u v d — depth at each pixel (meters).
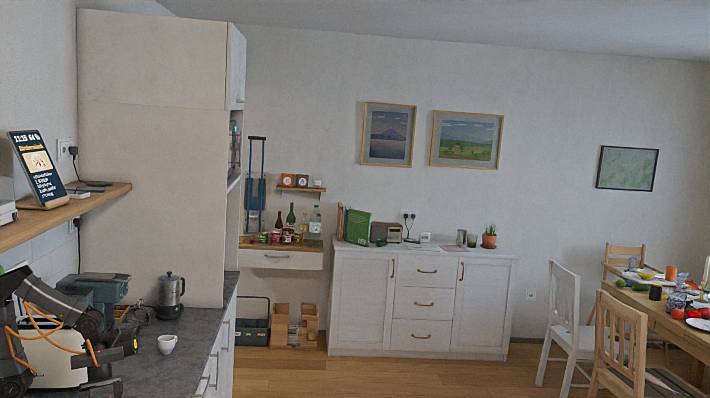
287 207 4.433
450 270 4.204
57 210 1.793
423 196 4.510
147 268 2.507
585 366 4.423
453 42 4.328
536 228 4.635
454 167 4.470
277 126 4.322
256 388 3.705
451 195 4.528
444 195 4.523
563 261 4.703
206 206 2.483
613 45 3.964
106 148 2.407
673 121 4.580
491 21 3.316
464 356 4.363
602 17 2.973
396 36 4.266
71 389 1.778
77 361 1.457
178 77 2.383
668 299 3.467
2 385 1.530
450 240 4.590
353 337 4.236
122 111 2.387
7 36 1.802
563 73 4.440
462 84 4.388
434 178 4.493
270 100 4.285
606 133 4.550
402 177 4.470
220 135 2.437
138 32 2.341
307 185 4.313
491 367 4.274
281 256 4.154
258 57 4.226
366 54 4.289
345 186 4.444
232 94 2.496
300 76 4.275
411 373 4.076
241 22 4.132
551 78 4.439
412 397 3.737
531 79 4.427
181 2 3.458
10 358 1.519
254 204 4.373
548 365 4.388
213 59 2.383
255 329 4.306
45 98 2.082
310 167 4.396
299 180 4.294
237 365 4.006
